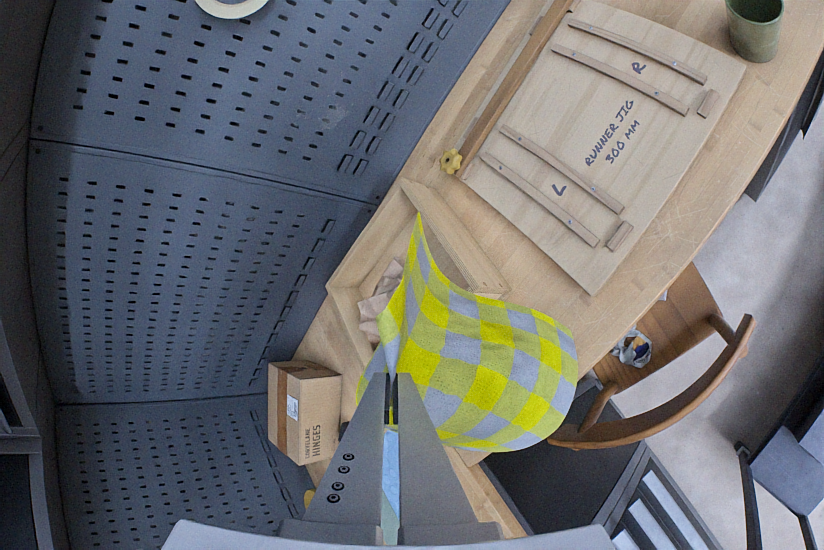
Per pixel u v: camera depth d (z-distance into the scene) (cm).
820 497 47.4
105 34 31.9
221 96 47.9
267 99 52.3
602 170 45.7
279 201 67.2
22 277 41.0
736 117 32.6
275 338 94.1
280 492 87.5
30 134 33.1
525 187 53.5
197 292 70.9
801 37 23.0
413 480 9.7
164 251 60.3
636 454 96.8
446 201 68.1
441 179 69.2
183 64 41.3
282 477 91.6
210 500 74.9
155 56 38.2
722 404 92.8
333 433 85.5
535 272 54.6
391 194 64.9
